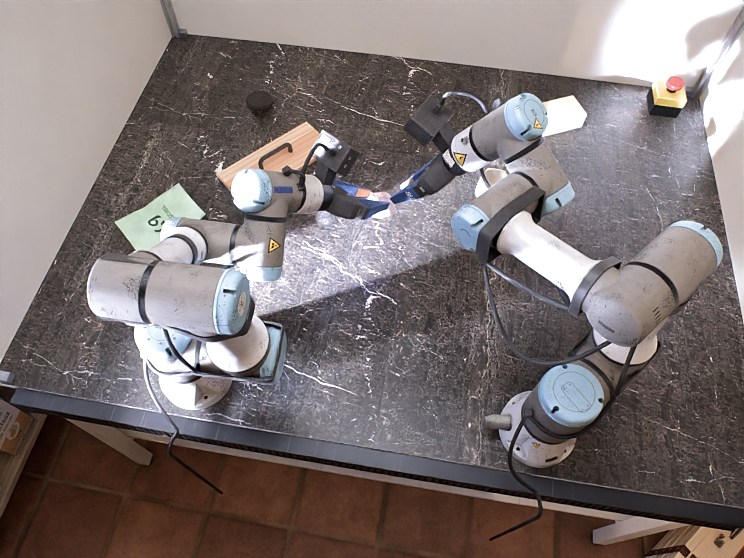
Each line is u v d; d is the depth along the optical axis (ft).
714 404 3.242
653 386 3.297
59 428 5.608
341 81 4.607
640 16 4.097
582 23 4.224
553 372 2.626
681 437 3.145
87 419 3.277
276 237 2.688
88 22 3.708
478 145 2.605
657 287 2.010
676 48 4.265
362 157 4.188
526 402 2.861
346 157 2.840
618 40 4.293
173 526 5.157
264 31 4.760
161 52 4.747
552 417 2.572
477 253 2.412
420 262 3.725
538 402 2.647
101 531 5.130
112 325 3.482
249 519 5.210
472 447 3.115
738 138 3.863
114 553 5.036
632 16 4.108
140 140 4.269
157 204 3.891
